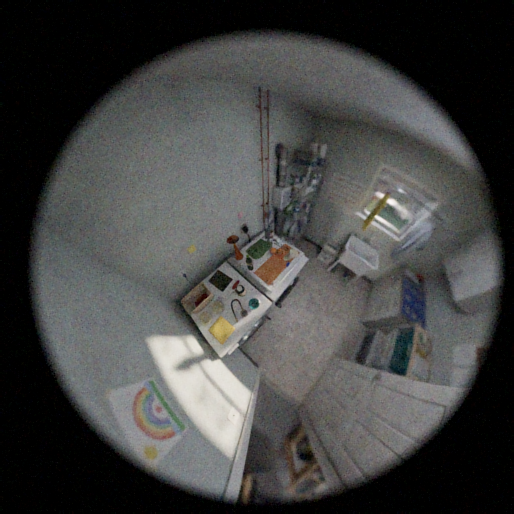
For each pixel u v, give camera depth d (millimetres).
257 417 957
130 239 465
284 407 1040
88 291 214
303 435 703
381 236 1371
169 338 563
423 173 489
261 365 1402
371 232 1470
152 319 545
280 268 1098
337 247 2018
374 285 1873
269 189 1212
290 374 1316
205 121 367
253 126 565
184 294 1140
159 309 690
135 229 466
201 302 968
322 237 2332
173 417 187
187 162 482
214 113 357
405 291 1024
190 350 649
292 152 1031
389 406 303
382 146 640
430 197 576
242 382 768
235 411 414
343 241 2004
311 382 1225
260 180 1025
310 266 2339
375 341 1155
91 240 265
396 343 834
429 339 547
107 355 166
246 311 926
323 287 2072
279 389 1196
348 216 1612
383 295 1437
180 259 878
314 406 855
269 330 1692
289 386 1216
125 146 196
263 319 1168
